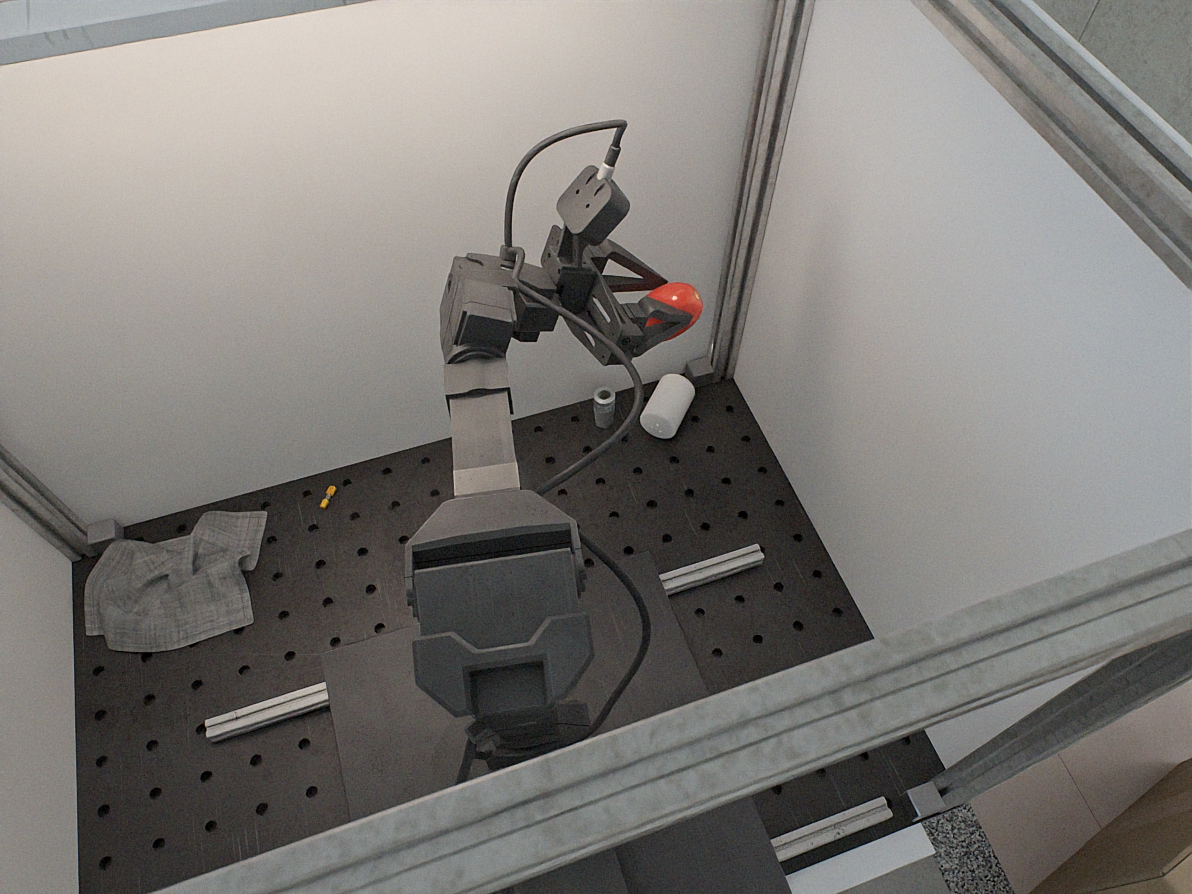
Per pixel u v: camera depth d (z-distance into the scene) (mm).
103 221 701
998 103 557
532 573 478
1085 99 463
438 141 745
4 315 742
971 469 697
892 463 815
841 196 769
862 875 835
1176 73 774
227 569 965
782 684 290
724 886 802
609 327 708
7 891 714
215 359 862
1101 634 300
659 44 740
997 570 702
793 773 294
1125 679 560
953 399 693
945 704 287
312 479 1067
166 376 859
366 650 922
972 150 592
